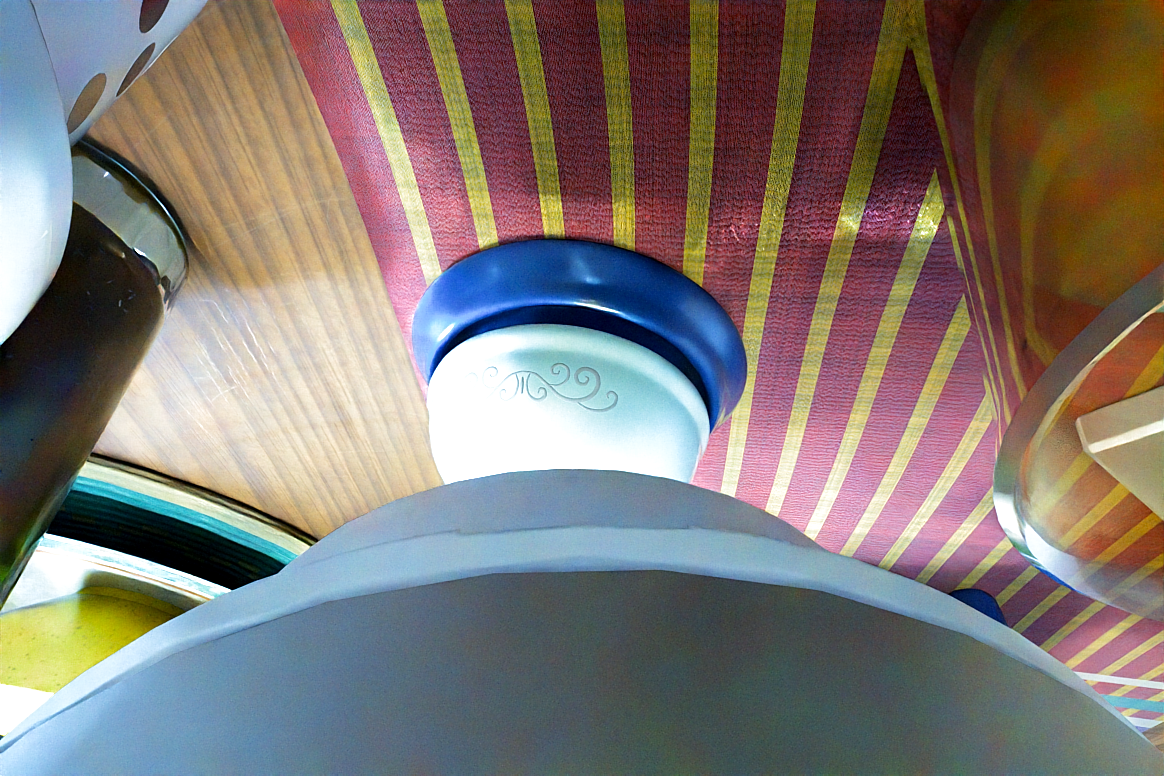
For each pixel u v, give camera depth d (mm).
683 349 163
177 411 241
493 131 142
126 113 152
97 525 312
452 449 160
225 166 160
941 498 220
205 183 164
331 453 249
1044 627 276
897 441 201
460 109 139
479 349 158
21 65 54
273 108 147
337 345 203
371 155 150
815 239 152
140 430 254
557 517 65
